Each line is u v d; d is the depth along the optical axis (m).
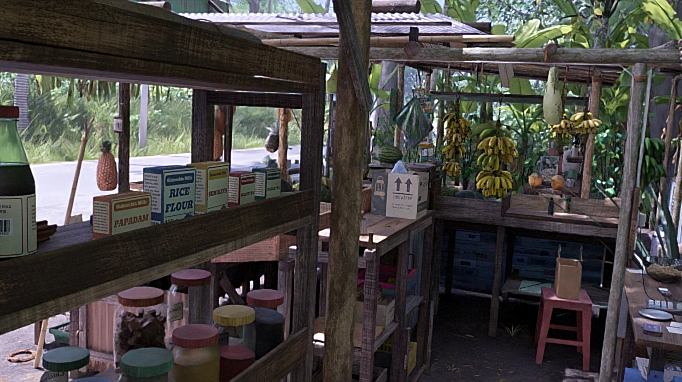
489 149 5.254
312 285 1.724
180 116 23.446
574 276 4.094
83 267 0.912
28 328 4.312
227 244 1.286
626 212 2.931
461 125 4.338
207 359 1.345
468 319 4.998
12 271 0.797
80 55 0.870
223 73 1.211
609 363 3.029
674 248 4.118
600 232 4.295
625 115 11.261
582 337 4.370
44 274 0.846
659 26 9.801
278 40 3.576
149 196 1.162
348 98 1.559
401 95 8.753
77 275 0.902
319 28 3.969
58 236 1.264
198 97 1.775
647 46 13.461
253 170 1.598
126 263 0.998
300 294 1.724
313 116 1.657
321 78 1.648
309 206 1.652
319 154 1.682
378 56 3.274
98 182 3.859
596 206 4.614
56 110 17.933
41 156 14.513
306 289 1.716
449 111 14.194
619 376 3.863
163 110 22.857
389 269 3.966
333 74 5.029
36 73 1.187
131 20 0.957
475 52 3.097
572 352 4.399
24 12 0.777
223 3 5.584
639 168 2.910
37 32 0.798
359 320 3.379
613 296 2.994
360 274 3.797
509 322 4.977
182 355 1.362
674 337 2.440
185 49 1.089
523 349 4.407
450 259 5.512
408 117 3.310
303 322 1.730
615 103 11.450
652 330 2.450
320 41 3.481
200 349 1.390
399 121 3.290
